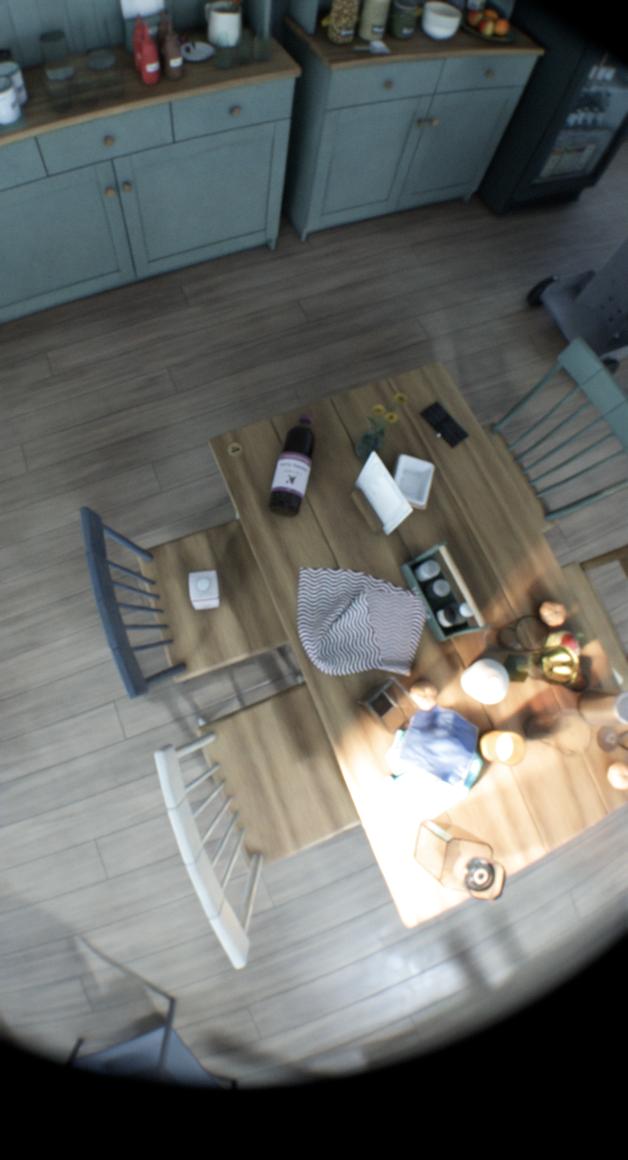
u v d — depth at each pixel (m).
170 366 2.277
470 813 1.031
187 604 1.473
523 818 1.024
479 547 1.232
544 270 2.506
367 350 2.314
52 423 2.177
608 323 2.218
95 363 2.281
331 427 1.339
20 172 1.670
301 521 1.251
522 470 1.619
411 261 2.502
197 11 1.699
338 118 1.914
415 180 2.366
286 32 1.873
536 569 1.213
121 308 2.385
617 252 1.965
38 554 1.984
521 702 1.109
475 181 2.499
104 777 1.718
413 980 1.488
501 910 1.561
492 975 1.480
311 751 1.343
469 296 2.432
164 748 0.980
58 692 1.812
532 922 1.541
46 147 1.625
